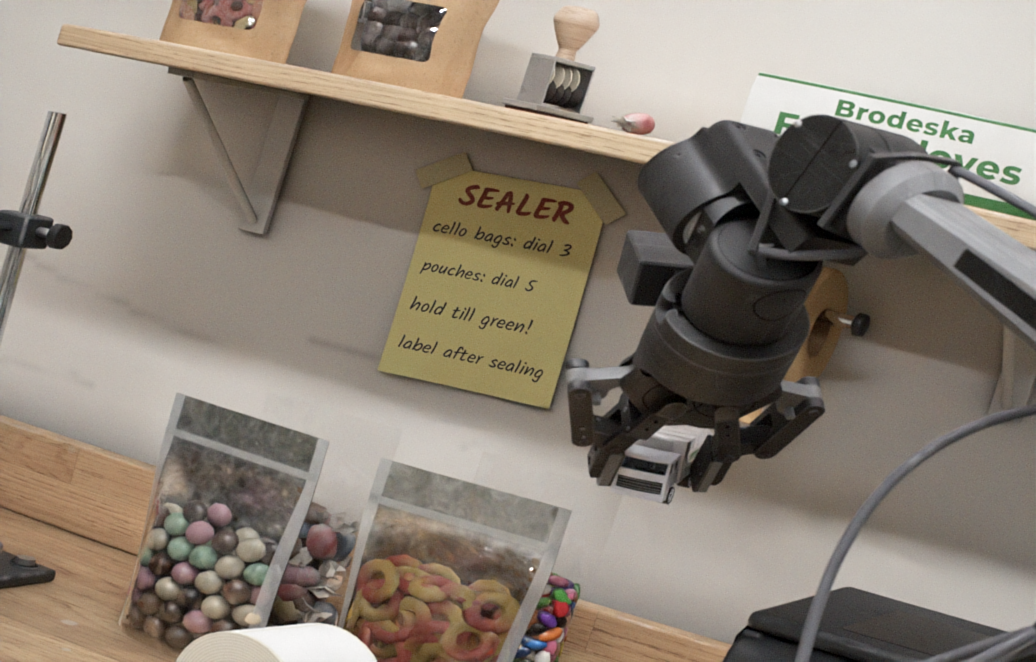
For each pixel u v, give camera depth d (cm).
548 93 139.1
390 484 130.1
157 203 165.3
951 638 121.8
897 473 87.1
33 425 170.4
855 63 141.3
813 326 136.0
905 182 89.7
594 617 144.8
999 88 137.0
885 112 124.5
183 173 164.2
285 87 138.6
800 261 97.3
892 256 92.3
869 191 90.3
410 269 155.1
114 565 156.6
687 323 100.2
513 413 152.0
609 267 148.9
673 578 146.7
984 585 137.2
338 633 119.3
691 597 146.1
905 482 139.7
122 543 161.7
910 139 94.8
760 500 144.0
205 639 115.8
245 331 161.6
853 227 91.4
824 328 135.7
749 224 98.6
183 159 164.3
